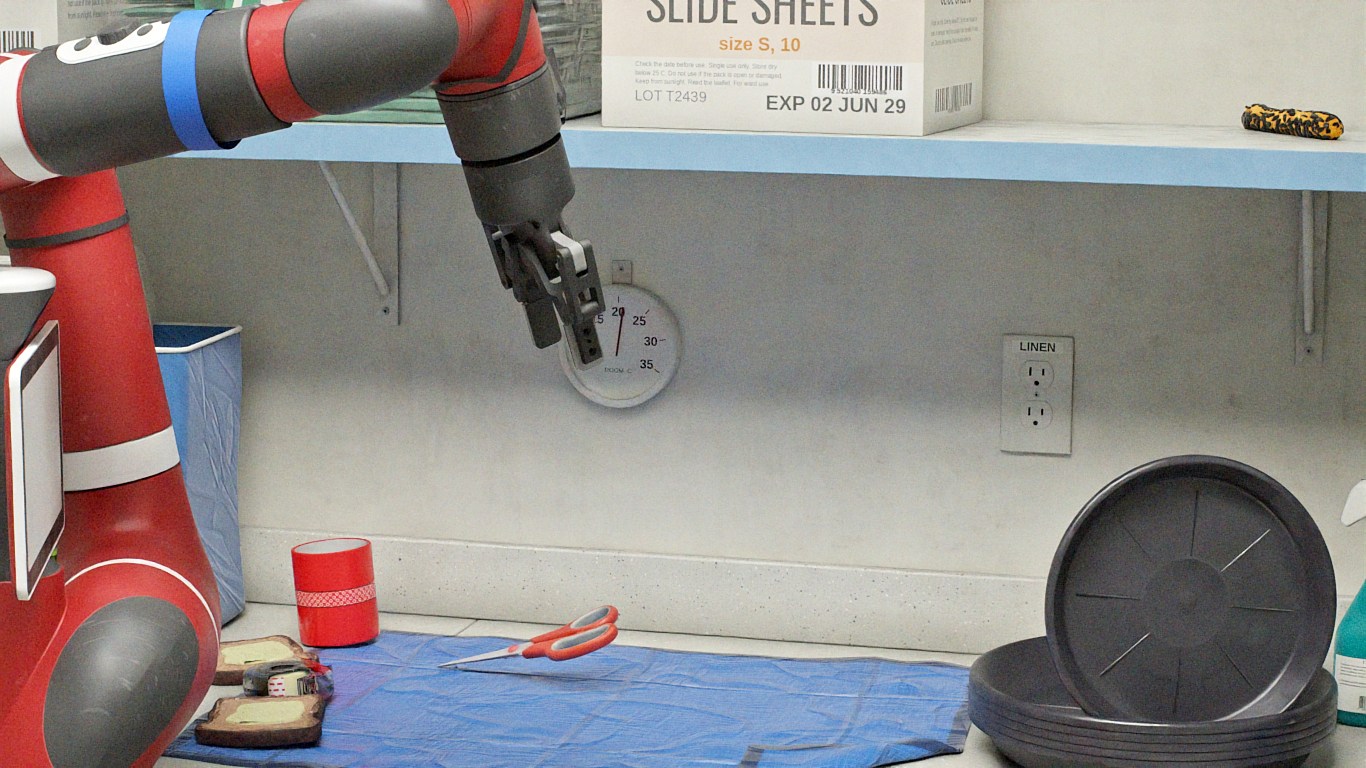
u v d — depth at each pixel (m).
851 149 2.429
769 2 2.466
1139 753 2.274
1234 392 2.678
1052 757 2.324
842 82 2.456
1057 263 2.703
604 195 2.809
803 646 2.794
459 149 1.998
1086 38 2.662
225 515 2.842
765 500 2.815
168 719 2.018
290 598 2.944
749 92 2.485
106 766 1.982
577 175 2.813
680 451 2.830
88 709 1.974
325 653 2.743
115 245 2.156
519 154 2.000
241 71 1.853
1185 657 2.323
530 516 2.882
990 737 2.477
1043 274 2.708
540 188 2.000
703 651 2.772
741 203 2.774
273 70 1.850
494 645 2.770
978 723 2.392
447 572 2.894
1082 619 2.313
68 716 1.974
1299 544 2.323
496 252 2.101
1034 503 2.745
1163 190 2.666
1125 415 2.709
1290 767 2.339
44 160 1.929
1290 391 2.664
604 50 2.522
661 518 2.846
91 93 1.893
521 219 2.006
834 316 2.768
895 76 2.440
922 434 2.763
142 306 2.181
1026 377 2.720
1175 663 2.323
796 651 2.774
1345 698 2.508
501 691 2.612
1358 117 2.608
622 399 2.820
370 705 2.562
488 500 2.891
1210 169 2.353
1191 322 2.679
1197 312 2.676
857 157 2.429
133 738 1.990
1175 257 2.673
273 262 2.912
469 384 2.877
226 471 2.839
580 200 2.816
